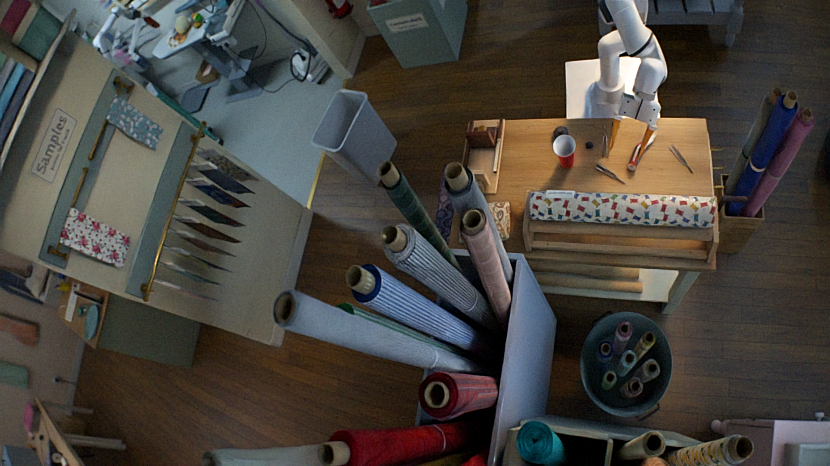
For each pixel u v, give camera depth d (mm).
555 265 1870
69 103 1355
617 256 1259
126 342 2484
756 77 1962
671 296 1563
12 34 983
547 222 1278
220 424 2697
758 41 2015
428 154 2720
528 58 2662
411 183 2696
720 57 2097
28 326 3314
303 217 2871
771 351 1542
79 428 3447
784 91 1862
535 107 2511
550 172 1453
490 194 1522
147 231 1768
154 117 1778
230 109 4036
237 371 2788
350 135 2416
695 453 853
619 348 1612
